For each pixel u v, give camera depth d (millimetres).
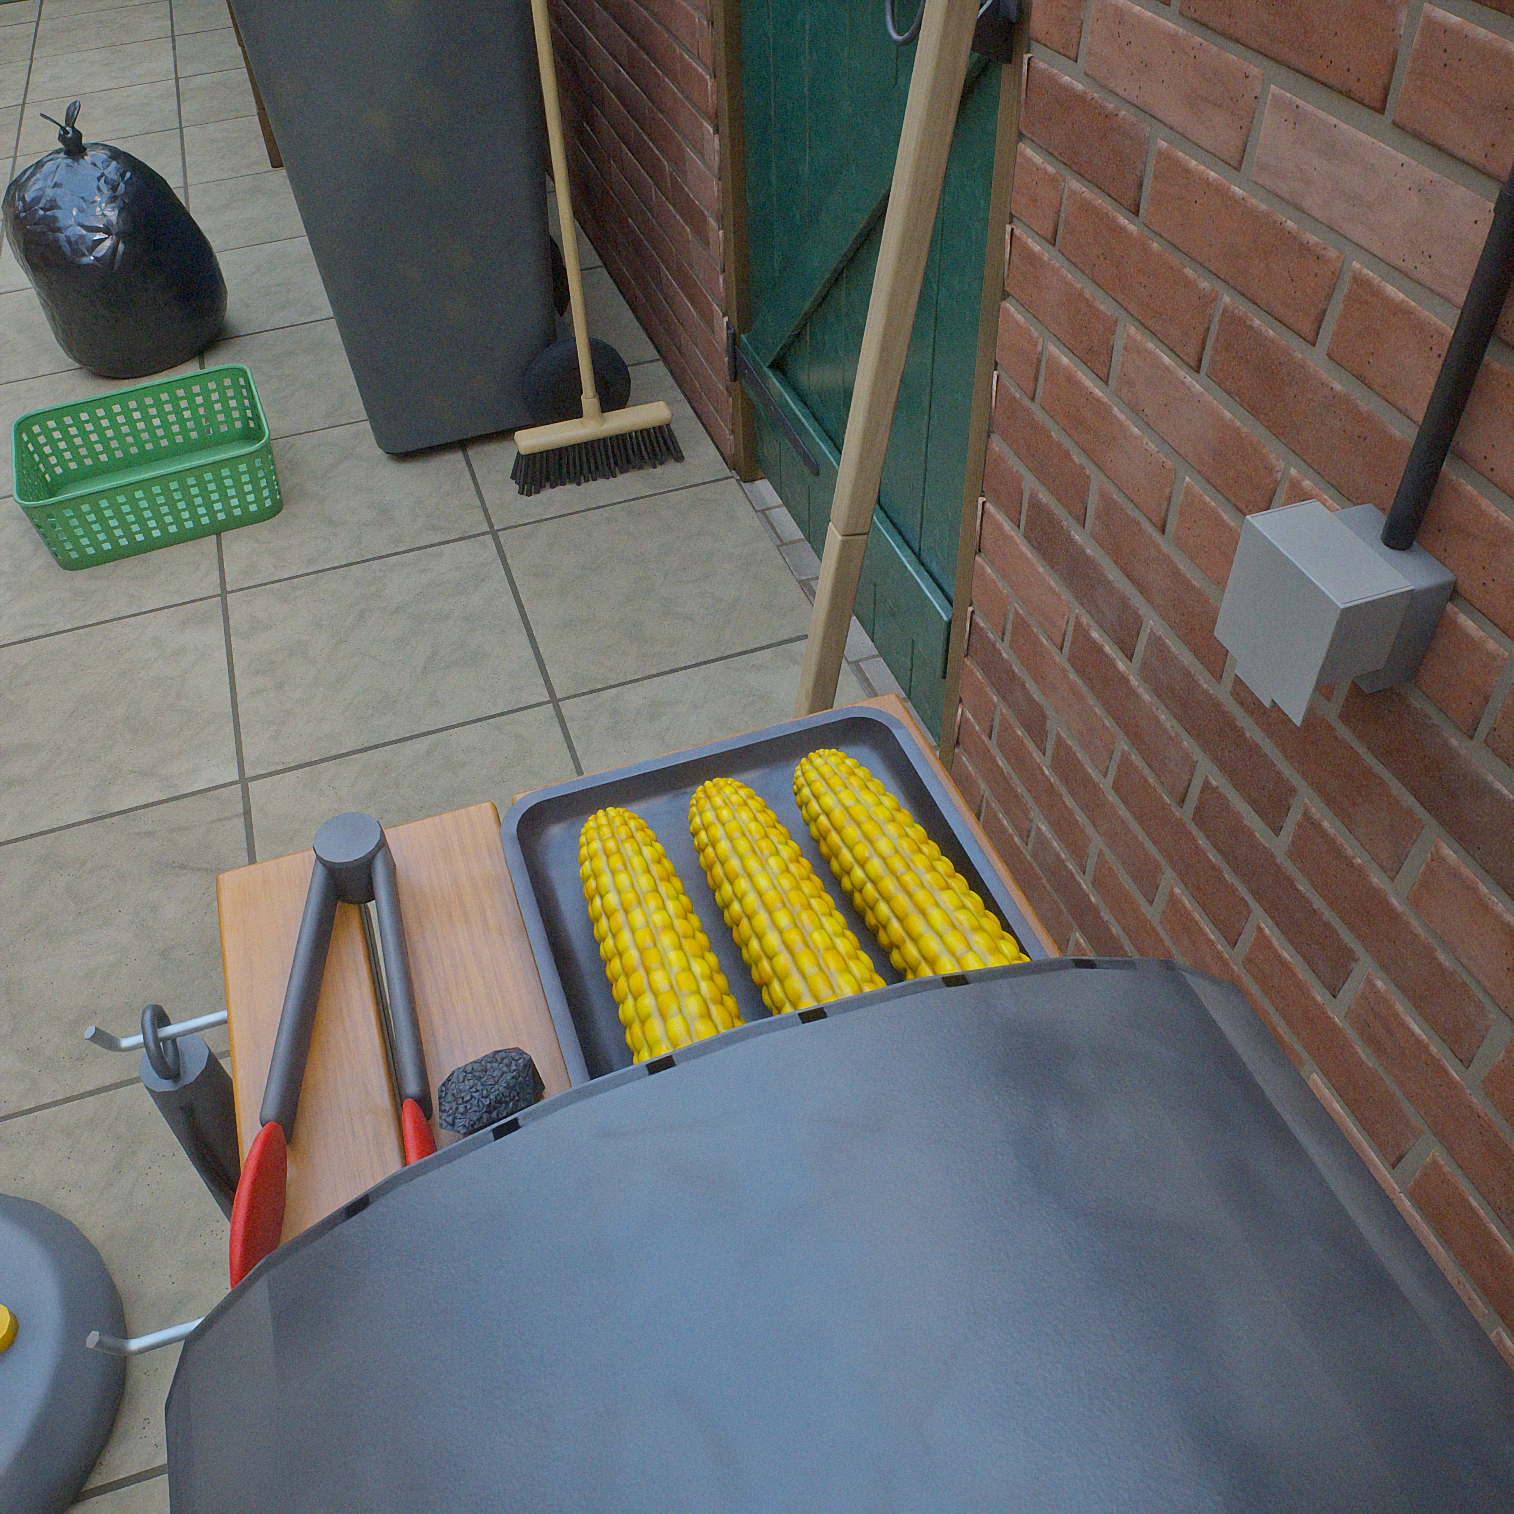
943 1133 346
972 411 1392
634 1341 312
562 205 2048
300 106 1931
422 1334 328
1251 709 1043
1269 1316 323
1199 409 1002
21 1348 1216
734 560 2205
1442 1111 939
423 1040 588
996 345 1288
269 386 2660
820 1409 297
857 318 1691
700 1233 328
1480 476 760
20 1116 1514
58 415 2353
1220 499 1011
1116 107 1000
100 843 1806
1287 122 830
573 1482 296
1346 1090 1050
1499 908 833
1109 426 1130
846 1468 288
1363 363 823
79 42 4325
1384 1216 384
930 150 901
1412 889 908
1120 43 971
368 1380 329
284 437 2525
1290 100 822
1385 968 962
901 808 626
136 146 3627
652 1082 358
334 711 1978
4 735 1964
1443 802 858
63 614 2162
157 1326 1339
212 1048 1572
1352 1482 294
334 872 626
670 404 2560
